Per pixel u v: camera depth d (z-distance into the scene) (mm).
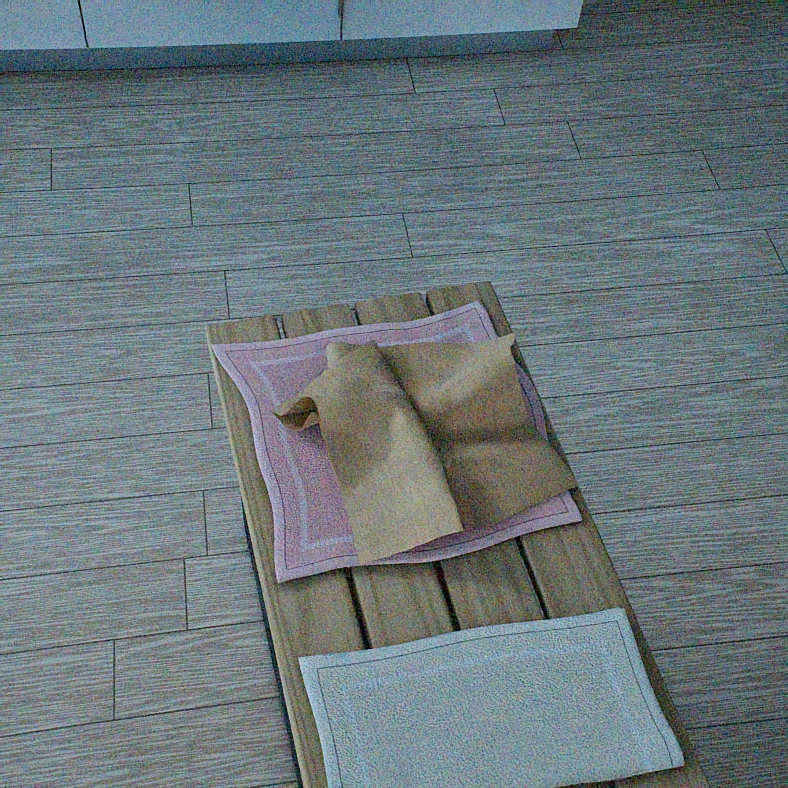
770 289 1925
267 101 2144
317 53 2211
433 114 2151
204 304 1833
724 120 2185
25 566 1535
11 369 1731
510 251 1946
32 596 1509
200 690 1444
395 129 2119
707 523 1638
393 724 1008
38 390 1711
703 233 1998
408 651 1048
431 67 2235
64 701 1427
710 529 1632
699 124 2174
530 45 2275
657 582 1575
